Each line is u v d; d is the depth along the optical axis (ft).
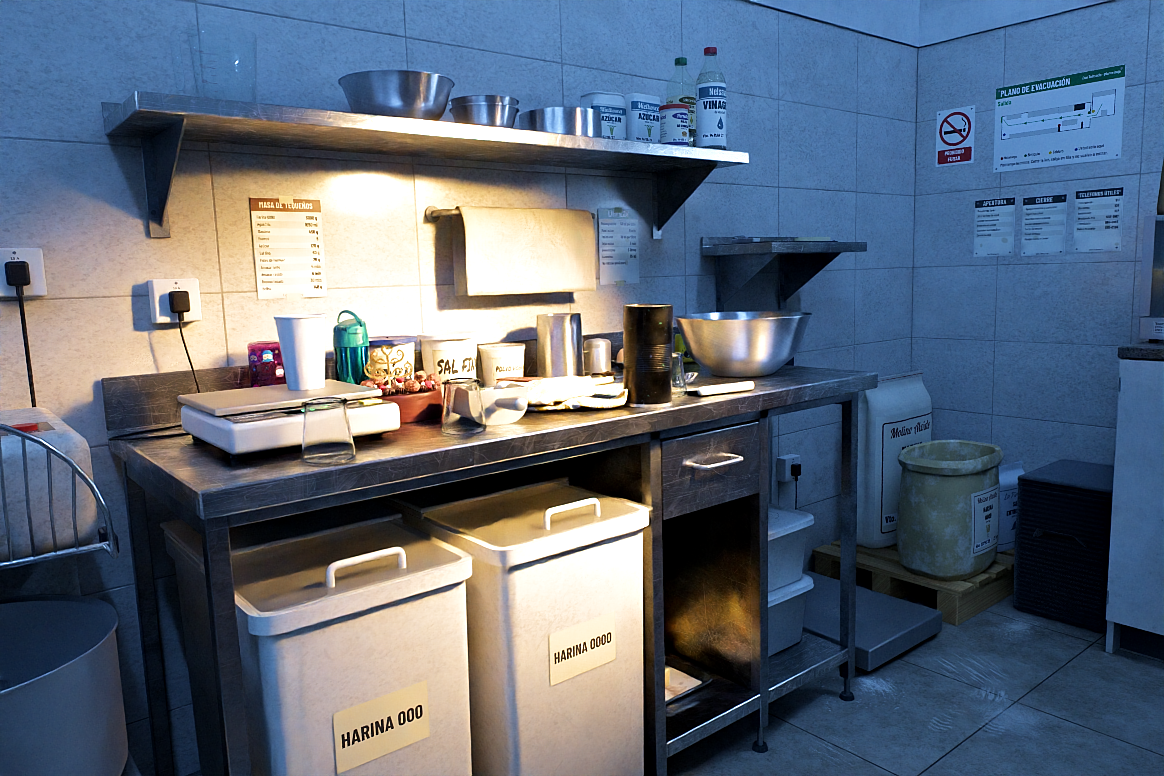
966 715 6.996
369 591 4.193
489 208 6.613
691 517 6.903
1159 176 8.809
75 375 5.123
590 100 6.965
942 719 6.946
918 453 9.492
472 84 6.682
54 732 3.273
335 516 5.264
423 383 5.213
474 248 6.484
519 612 4.856
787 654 7.125
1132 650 8.039
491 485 5.923
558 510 5.040
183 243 5.443
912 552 9.012
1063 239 9.592
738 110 8.670
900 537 9.144
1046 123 9.597
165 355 5.432
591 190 7.537
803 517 7.199
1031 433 10.113
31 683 3.169
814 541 10.179
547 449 4.769
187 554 4.747
